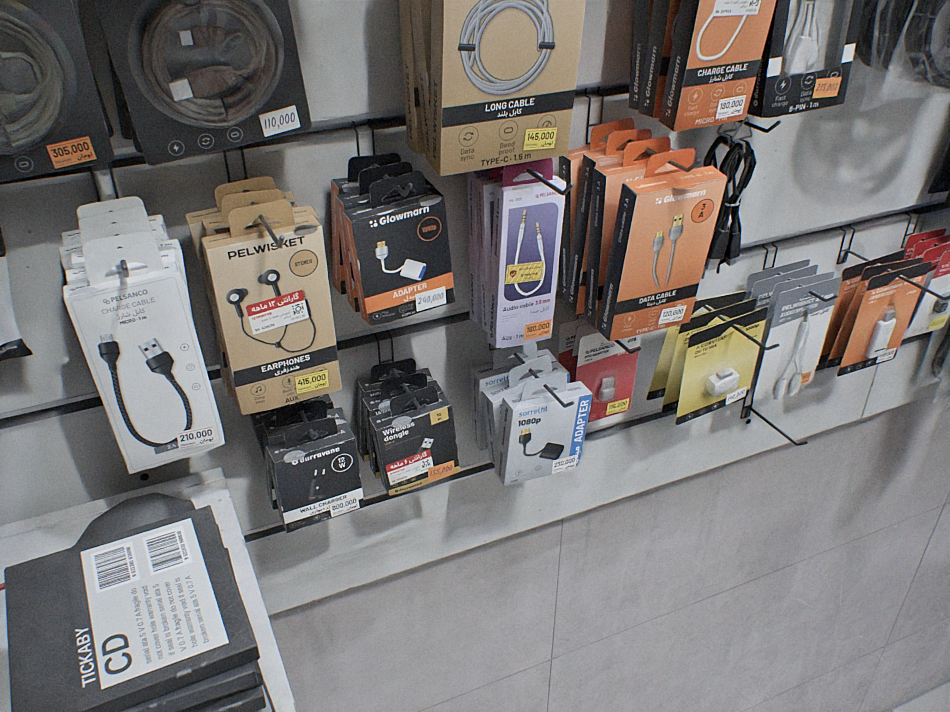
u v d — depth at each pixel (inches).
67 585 20.64
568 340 34.40
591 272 29.89
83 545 21.73
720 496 48.29
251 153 26.16
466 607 43.96
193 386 23.73
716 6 24.96
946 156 38.51
